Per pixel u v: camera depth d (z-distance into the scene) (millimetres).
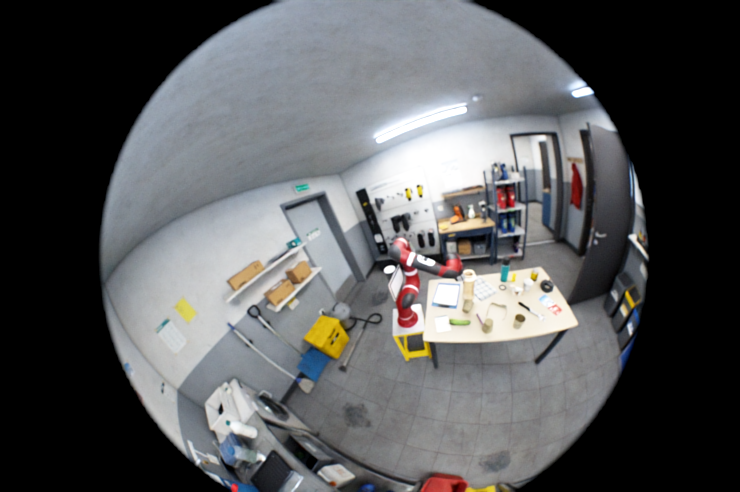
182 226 709
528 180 3179
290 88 389
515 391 660
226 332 976
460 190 2019
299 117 661
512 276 1014
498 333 721
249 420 480
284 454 302
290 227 1837
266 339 1331
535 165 2739
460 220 2257
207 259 934
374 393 1212
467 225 2094
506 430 414
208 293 904
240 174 915
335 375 1526
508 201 1679
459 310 1025
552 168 1404
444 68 433
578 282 720
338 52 266
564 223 1462
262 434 400
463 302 1071
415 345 1359
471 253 2363
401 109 982
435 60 366
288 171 1506
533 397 501
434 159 2091
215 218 1012
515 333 652
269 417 667
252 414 532
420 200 2447
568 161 901
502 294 945
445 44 224
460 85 617
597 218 390
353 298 2895
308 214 2399
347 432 869
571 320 429
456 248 2696
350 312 2154
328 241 2768
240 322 1130
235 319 1092
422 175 2200
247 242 1322
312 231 2447
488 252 2180
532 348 869
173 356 416
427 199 2388
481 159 1772
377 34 190
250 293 1289
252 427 414
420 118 1266
